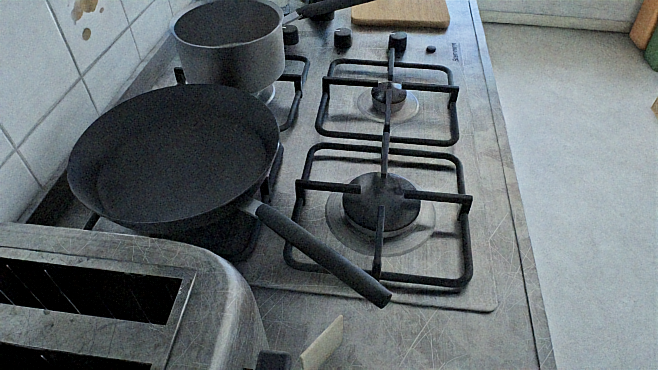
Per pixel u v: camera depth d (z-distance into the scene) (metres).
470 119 0.690
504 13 2.790
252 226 0.531
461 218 0.535
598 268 1.549
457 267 0.503
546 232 1.663
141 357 0.246
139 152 0.574
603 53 2.578
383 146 0.585
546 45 2.640
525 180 1.854
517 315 0.468
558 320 1.415
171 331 0.257
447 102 0.722
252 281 0.493
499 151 0.645
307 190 0.588
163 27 0.809
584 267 1.553
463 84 0.758
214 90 0.607
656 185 1.827
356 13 0.925
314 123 0.686
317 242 0.406
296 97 0.706
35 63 0.511
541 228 1.677
